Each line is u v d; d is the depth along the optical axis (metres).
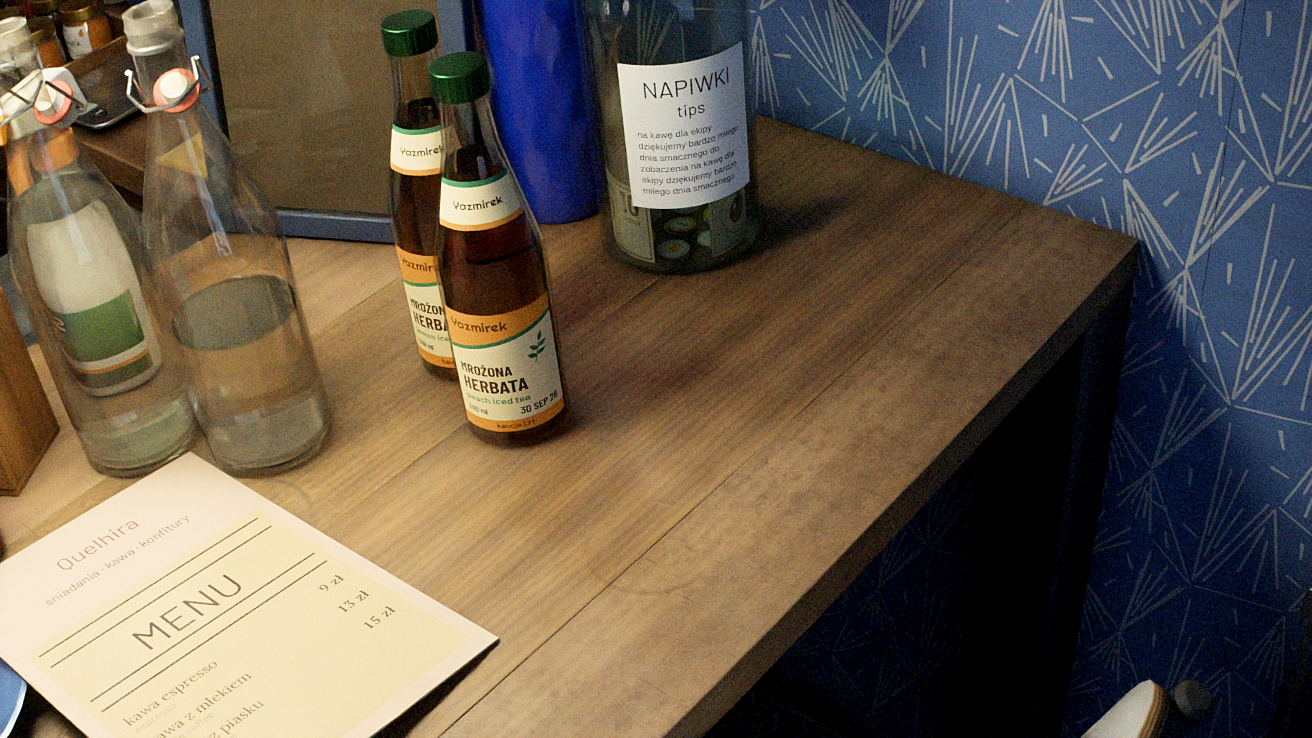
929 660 1.491
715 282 1.029
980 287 1.002
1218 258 1.004
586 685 0.751
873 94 1.132
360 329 1.018
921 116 1.113
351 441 0.921
